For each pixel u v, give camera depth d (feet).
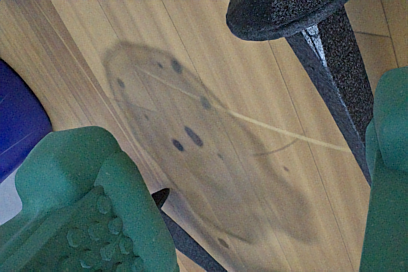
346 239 0.732
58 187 0.296
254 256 1.007
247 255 1.028
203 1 0.598
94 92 1.004
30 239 0.280
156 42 0.729
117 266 0.306
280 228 0.851
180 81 0.756
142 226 0.322
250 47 0.597
